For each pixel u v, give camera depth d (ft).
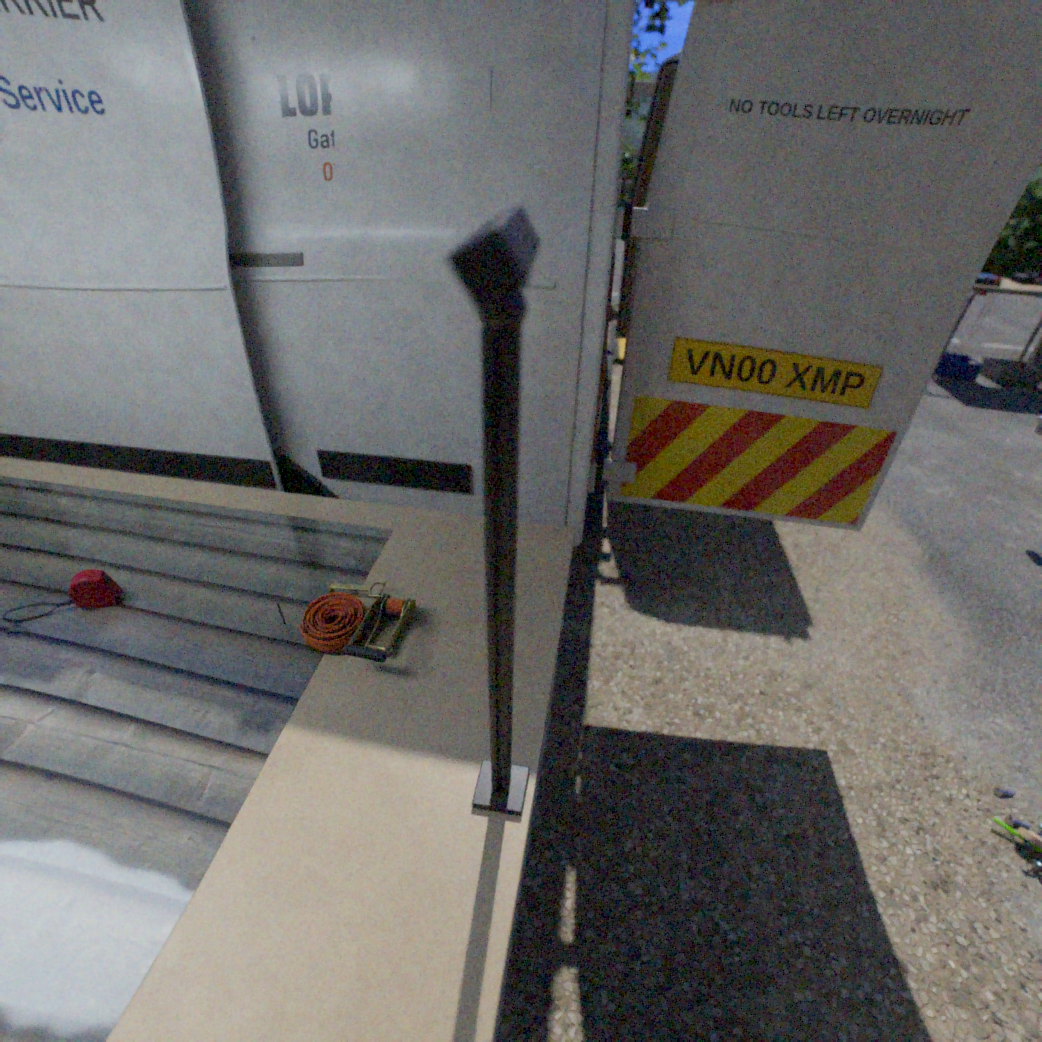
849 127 2.920
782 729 5.018
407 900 1.658
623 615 6.280
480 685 2.408
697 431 4.379
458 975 1.485
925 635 6.007
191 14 2.831
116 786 1.894
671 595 6.562
